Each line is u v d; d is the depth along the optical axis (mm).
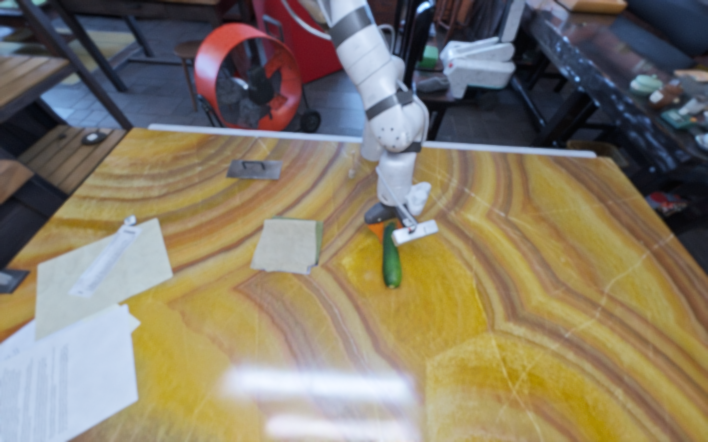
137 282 610
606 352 563
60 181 1013
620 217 793
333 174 851
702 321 613
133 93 2311
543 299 628
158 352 528
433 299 617
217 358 526
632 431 484
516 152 959
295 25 2094
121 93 2303
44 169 1045
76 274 616
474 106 2421
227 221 724
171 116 2133
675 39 1620
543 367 541
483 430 476
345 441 458
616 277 672
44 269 620
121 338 539
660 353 567
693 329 601
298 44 2215
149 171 825
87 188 773
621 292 648
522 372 534
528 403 503
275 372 516
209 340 545
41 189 773
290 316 580
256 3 2257
